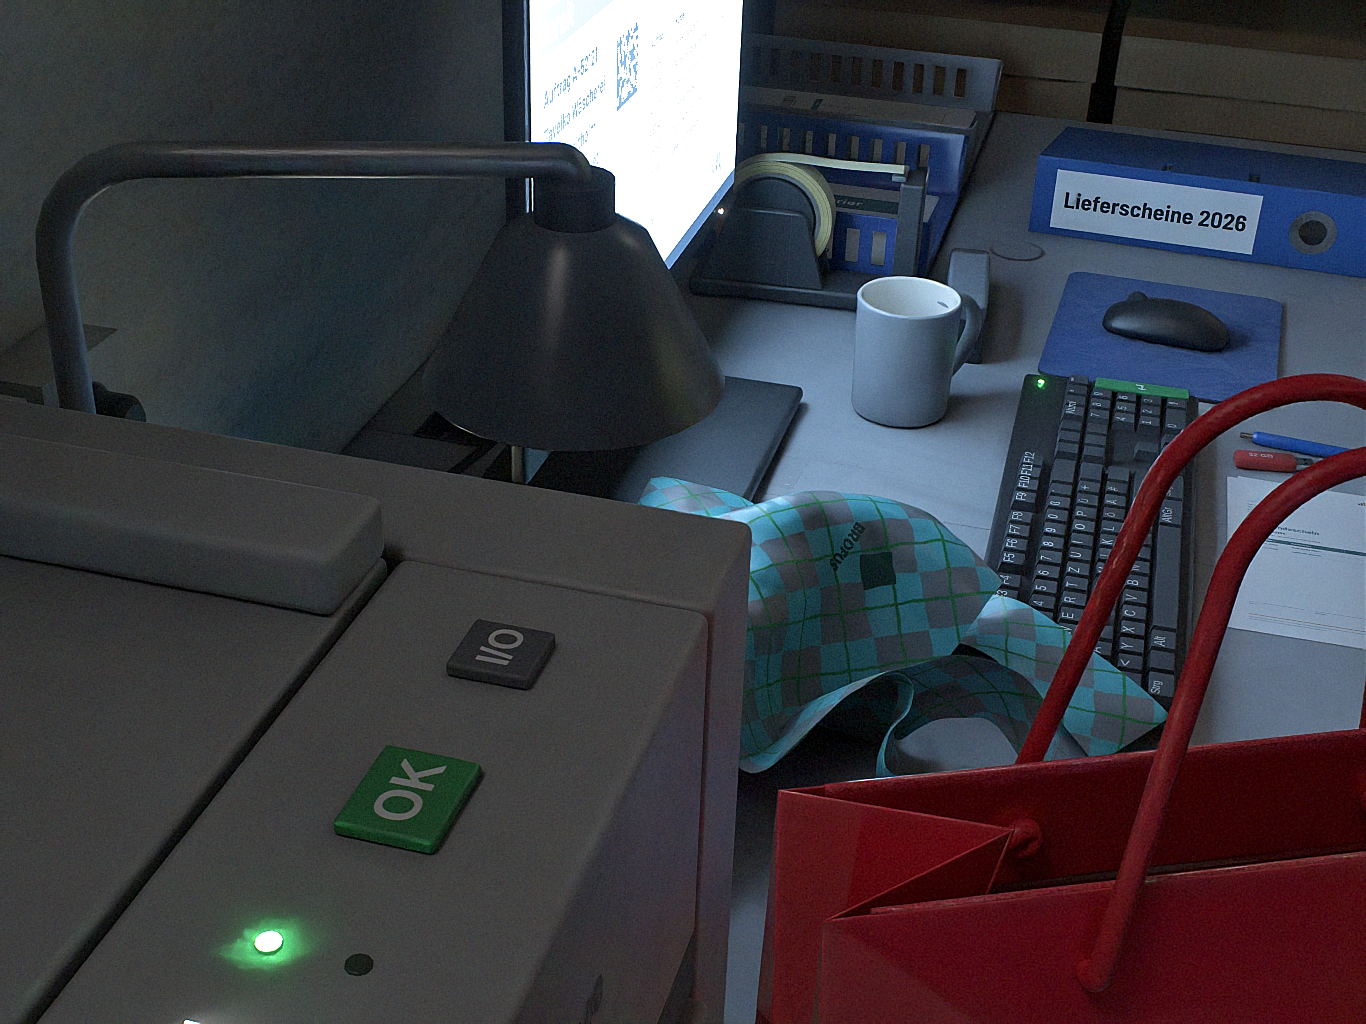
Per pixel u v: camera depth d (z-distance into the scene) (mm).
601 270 692
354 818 404
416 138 1402
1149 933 373
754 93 2099
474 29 1482
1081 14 2175
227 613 478
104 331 949
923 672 1018
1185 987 381
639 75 1184
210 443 559
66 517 484
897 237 1562
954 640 1085
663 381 706
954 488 1336
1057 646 1104
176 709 442
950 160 1838
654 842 464
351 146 687
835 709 1049
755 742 1013
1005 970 370
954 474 1354
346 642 470
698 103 1348
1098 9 2198
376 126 1327
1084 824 413
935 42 2165
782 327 1570
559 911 388
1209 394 1474
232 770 431
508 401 697
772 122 1870
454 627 477
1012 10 2182
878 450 1383
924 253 1630
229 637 469
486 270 710
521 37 964
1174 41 2092
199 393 1134
